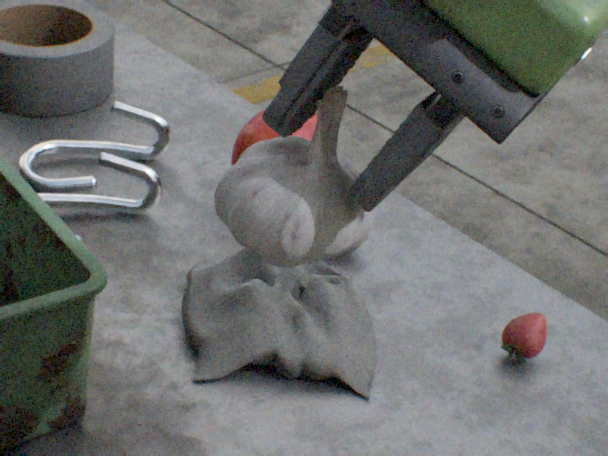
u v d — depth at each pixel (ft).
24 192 2.187
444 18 1.425
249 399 2.236
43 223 2.129
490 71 1.420
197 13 10.708
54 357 2.017
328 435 2.176
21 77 2.979
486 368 2.370
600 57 10.677
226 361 2.276
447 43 1.429
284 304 2.329
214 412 2.199
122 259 2.563
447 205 8.420
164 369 2.284
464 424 2.231
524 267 7.873
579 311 2.555
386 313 2.489
